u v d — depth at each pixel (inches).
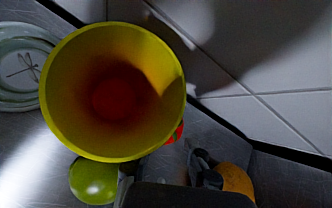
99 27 2.82
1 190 5.28
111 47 3.89
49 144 6.04
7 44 5.51
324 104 4.81
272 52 3.96
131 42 3.72
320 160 9.69
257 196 10.17
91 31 2.81
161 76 4.47
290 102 5.58
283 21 3.14
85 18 7.35
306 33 3.14
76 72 3.68
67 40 2.53
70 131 2.71
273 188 9.67
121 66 5.62
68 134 2.54
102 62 4.71
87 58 3.72
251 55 4.41
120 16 5.79
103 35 3.16
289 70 4.24
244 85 6.02
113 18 6.15
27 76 5.72
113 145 3.32
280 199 9.08
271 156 10.77
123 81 7.62
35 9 6.35
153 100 5.34
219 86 7.11
